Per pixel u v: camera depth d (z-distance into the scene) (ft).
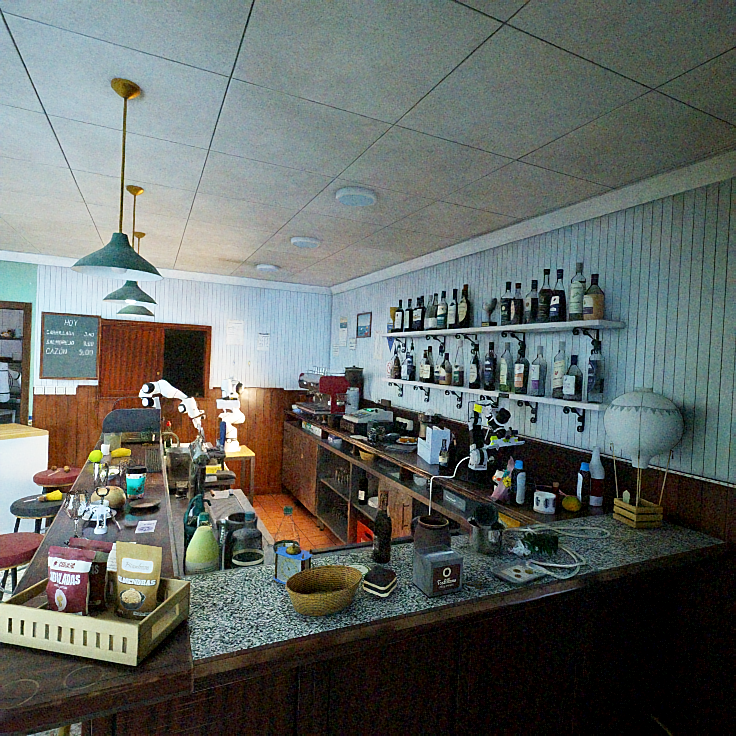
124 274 5.544
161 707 3.775
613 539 5.908
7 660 3.153
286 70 4.724
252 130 6.028
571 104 5.103
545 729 5.628
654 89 4.785
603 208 7.780
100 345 15.833
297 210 9.282
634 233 7.341
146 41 4.376
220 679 3.224
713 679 6.117
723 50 4.145
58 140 6.613
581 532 6.108
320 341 19.343
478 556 5.201
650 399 6.265
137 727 3.704
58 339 15.422
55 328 15.376
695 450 6.416
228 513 7.802
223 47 4.412
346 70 4.679
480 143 6.103
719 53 4.186
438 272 12.332
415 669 4.805
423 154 6.504
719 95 4.816
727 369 6.096
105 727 3.578
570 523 6.441
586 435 8.012
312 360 19.231
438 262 12.268
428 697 4.885
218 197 8.706
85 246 13.533
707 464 6.273
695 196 6.533
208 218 10.114
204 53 4.514
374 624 3.779
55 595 3.563
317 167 7.116
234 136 6.219
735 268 6.053
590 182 7.219
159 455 9.379
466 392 11.071
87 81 5.081
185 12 3.977
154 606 3.647
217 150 6.675
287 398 18.824
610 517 6.781
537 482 8.694
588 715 5.896
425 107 5.298
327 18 3.972
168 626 3.472
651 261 7.075
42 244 13.526
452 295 11.722
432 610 4.028
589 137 5.815
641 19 3.822
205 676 3.178
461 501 8.462
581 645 5.800
